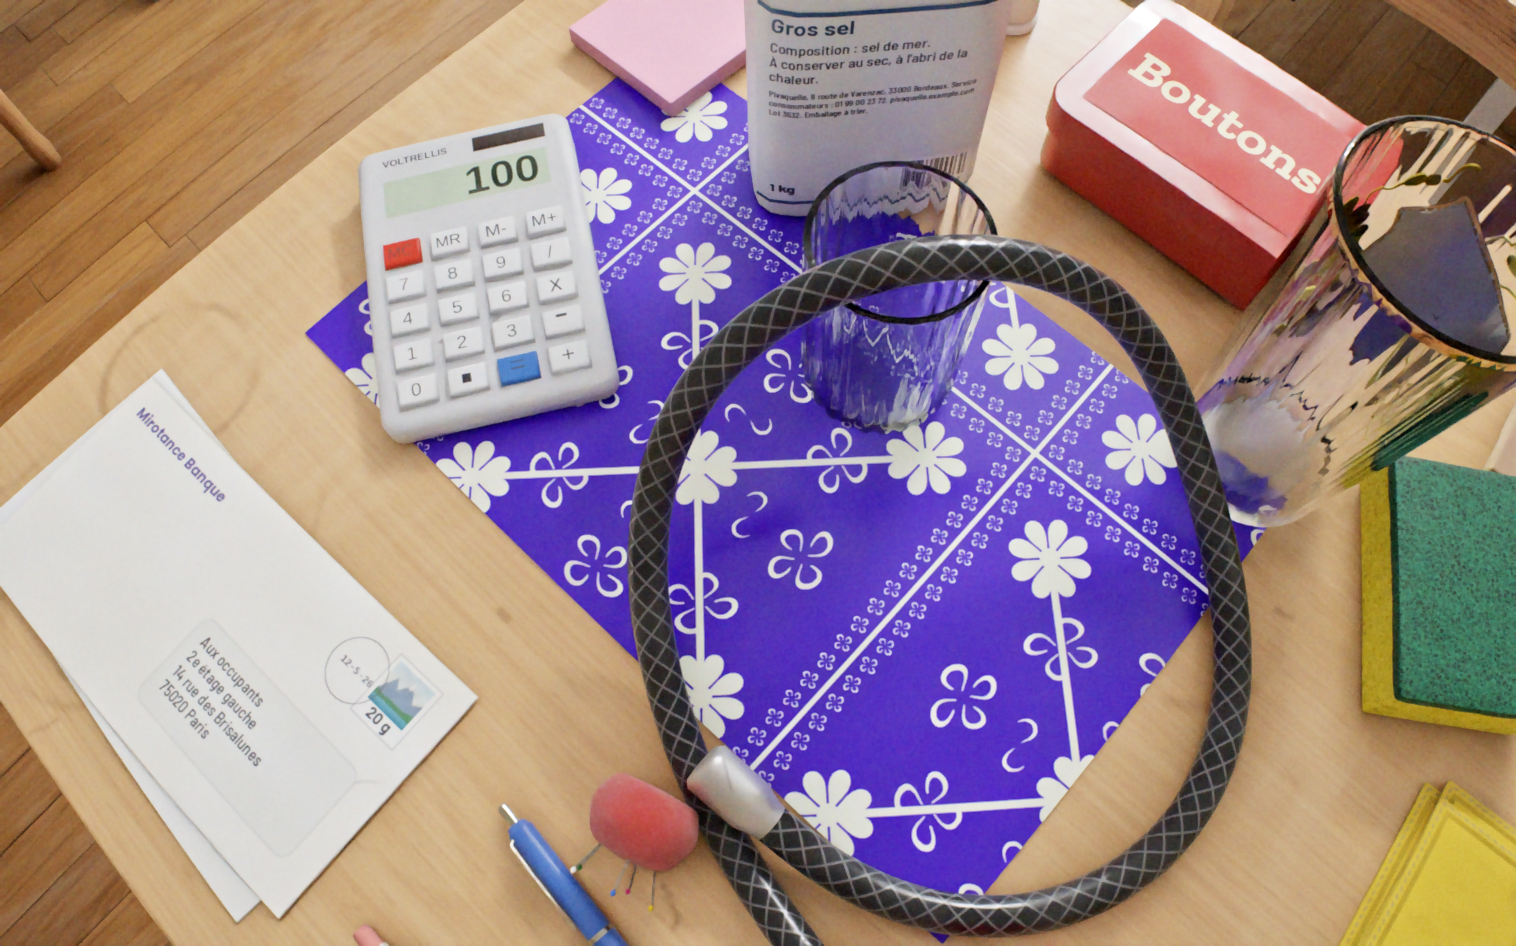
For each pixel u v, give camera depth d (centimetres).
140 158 140.6
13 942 100.9
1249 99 42.0
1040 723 37.1
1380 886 34.5
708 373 32.4
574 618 38.9
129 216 136.7
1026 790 36.2
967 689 37.6
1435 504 36.9
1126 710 37.2
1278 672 37.7
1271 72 42.7
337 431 42.0
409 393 40.7
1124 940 34.3
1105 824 35.8
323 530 40.3
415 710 37.4
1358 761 36.4
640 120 47.7
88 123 143.7
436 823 36.1
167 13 152.0
